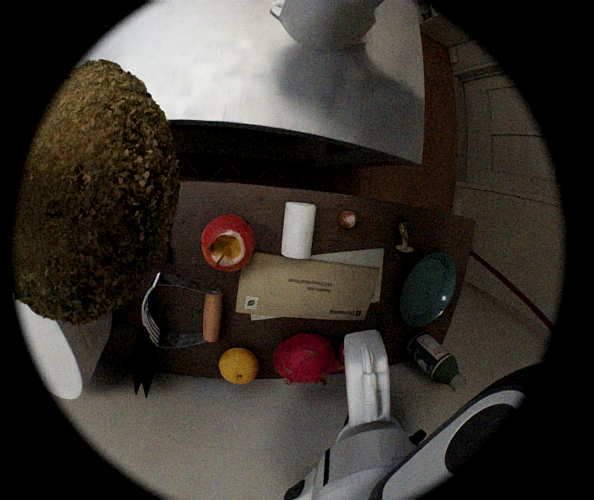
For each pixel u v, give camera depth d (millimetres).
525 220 821
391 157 446
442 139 1275
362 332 236
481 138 1168
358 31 290
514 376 61
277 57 335
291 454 305
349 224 395
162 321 402
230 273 405
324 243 423
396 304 486
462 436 58
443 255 457
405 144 412
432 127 1244
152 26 265
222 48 313
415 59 370
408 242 456
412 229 451
